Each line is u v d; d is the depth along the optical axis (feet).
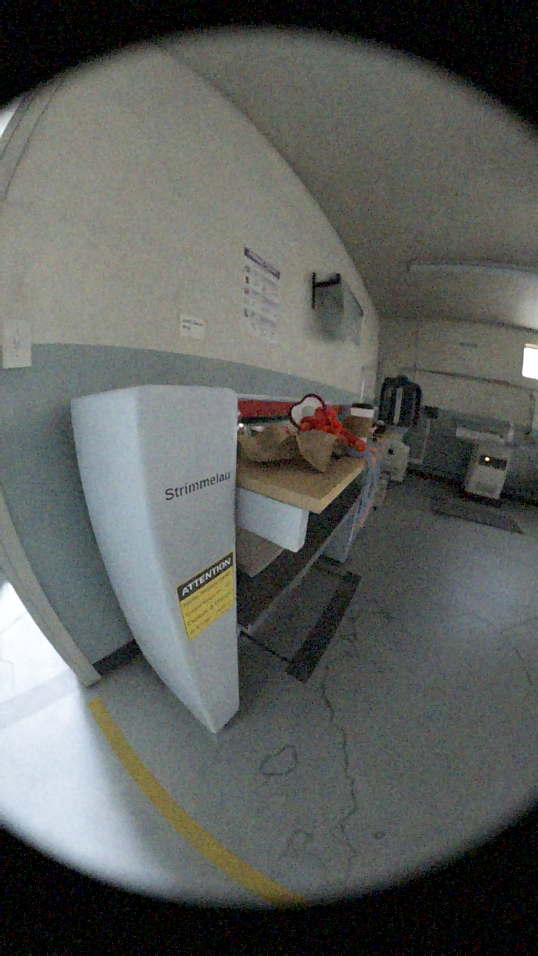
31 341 1.149
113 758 1.118
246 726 1.759
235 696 1.662
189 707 1.672
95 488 1.195
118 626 2.245
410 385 9.116
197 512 0.859
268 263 2.974
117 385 1.848
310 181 2.919
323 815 0.765
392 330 10.298
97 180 0.917
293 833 0.619
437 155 1.367
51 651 2.083
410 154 1.591
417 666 2.281
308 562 1.905
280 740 1.600
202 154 1.430
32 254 0.884
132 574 1.080
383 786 0.930
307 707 1.982
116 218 1.238
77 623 1.801
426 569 4.339
